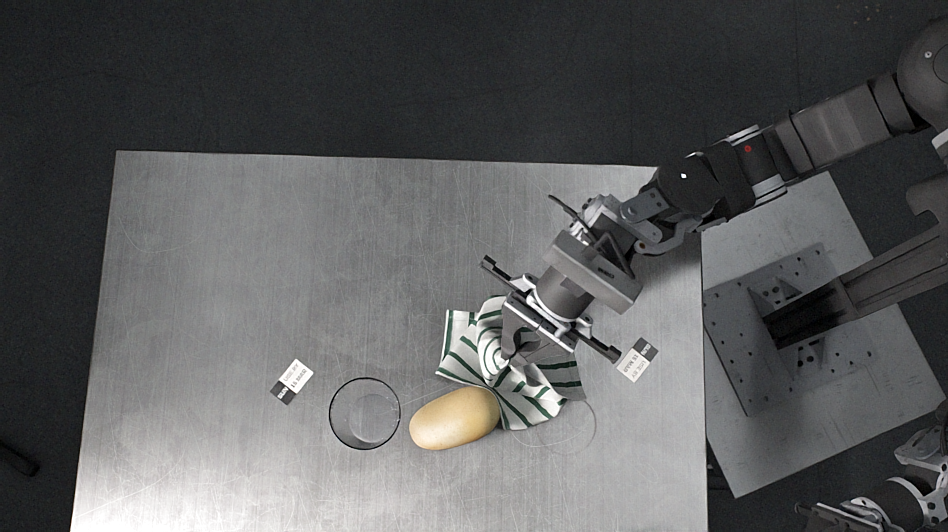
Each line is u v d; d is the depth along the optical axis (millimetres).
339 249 1132
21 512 1929
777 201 1597
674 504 1069
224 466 1074
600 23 2183
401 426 1086
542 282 922
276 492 1068
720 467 1500
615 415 1091
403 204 1145
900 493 933
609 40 2174
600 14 2188
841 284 1225
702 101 2143
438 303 1118
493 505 1067
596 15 2187
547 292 913
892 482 949
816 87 2153
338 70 2151
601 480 1075
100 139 2109
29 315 2019
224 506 1064
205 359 1101
